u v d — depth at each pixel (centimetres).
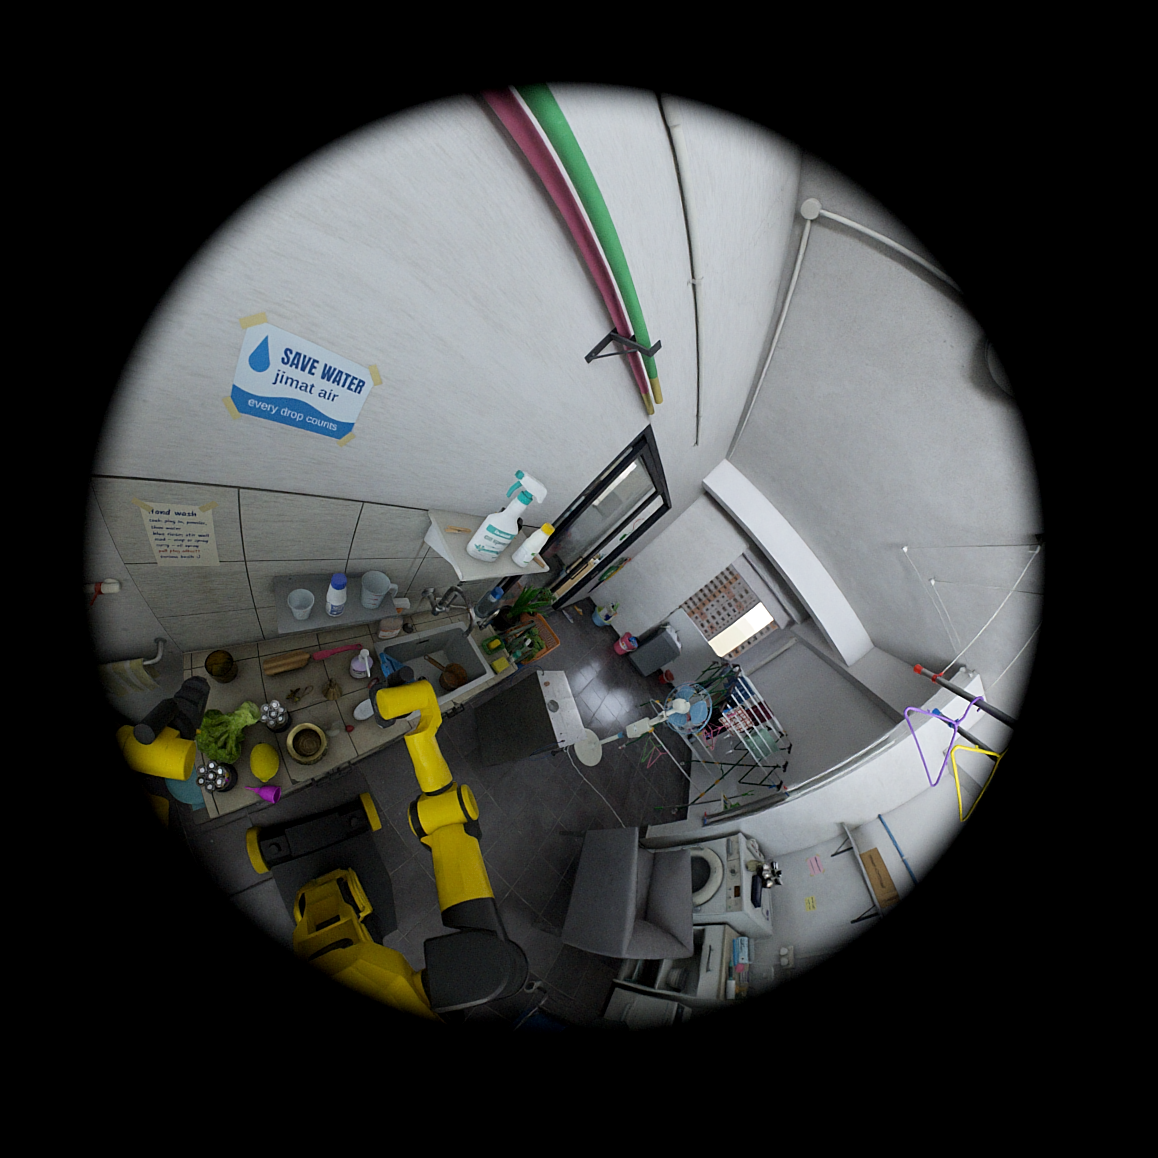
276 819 35.9
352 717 51.3
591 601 434.2
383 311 19.7
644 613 388.4
